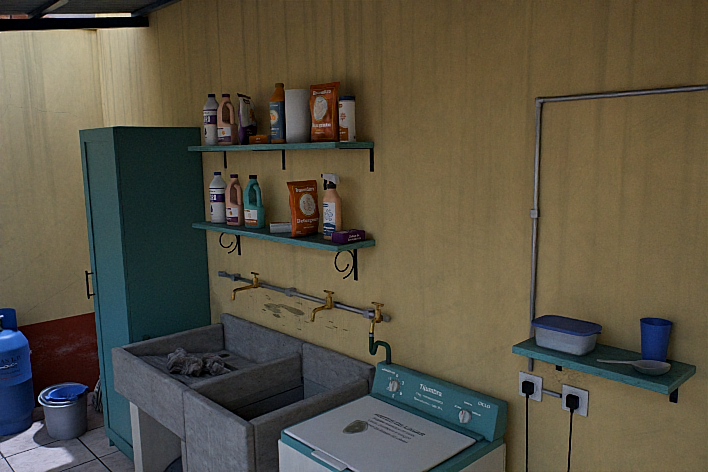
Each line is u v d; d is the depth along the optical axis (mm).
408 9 2167
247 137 2814
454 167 2098
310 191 2570
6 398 3811
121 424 3468
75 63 4231
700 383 1587
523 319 1965
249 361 3129
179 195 3319
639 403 1714
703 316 1563
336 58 2478
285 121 2608
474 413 1990
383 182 2362
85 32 4256
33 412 4206
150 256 3239
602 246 1740
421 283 2277
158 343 3049
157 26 3604
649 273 1651
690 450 1626
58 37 4138
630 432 1744
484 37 1948
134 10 3614
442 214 2163
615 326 1739
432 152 2163
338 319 2669
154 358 2965
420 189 2225
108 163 3148
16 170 4044
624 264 1699
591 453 1842
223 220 3098
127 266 3157
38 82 4081
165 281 3314
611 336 1752
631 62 1620
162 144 3221
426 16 2111
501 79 1920
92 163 3318
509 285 1989
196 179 3380
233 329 3235
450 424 2032
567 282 1834
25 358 3897
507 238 1973
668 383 1474
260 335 3042
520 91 1875
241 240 3190
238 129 2813
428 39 2116
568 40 1742
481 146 2006
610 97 1664
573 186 1783
